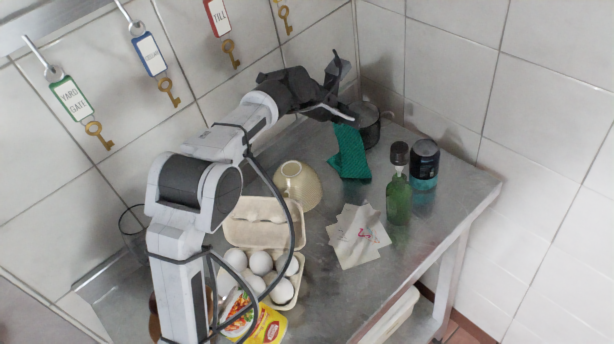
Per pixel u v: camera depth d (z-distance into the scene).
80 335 0.893
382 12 0.906
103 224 0.793
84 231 0.773
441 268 1.158
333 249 0.846
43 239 0.727
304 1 0.850
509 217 1.002
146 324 0.804
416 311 1.427
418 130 1.056
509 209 0.985
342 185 0.942
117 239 0.833
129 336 0.794
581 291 0.974
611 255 0.848
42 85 0.607
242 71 0.835
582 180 0.793
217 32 0.675
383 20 0.918
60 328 0.848
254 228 0.840
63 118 0.649
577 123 0.728
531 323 1.205
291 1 0.829
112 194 0.774
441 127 0.987
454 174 0.916
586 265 0.914
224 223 0.814
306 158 1.008
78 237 0.771
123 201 0.801
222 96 0.831
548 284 1.046
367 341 1.255
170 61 0.721
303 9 0.859
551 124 0.767
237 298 0.685
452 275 1.139
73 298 0.833
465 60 0.822
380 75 1.036
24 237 0.702
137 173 0.788
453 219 0.848
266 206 0.812
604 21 0.603
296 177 0.872
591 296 0.960
